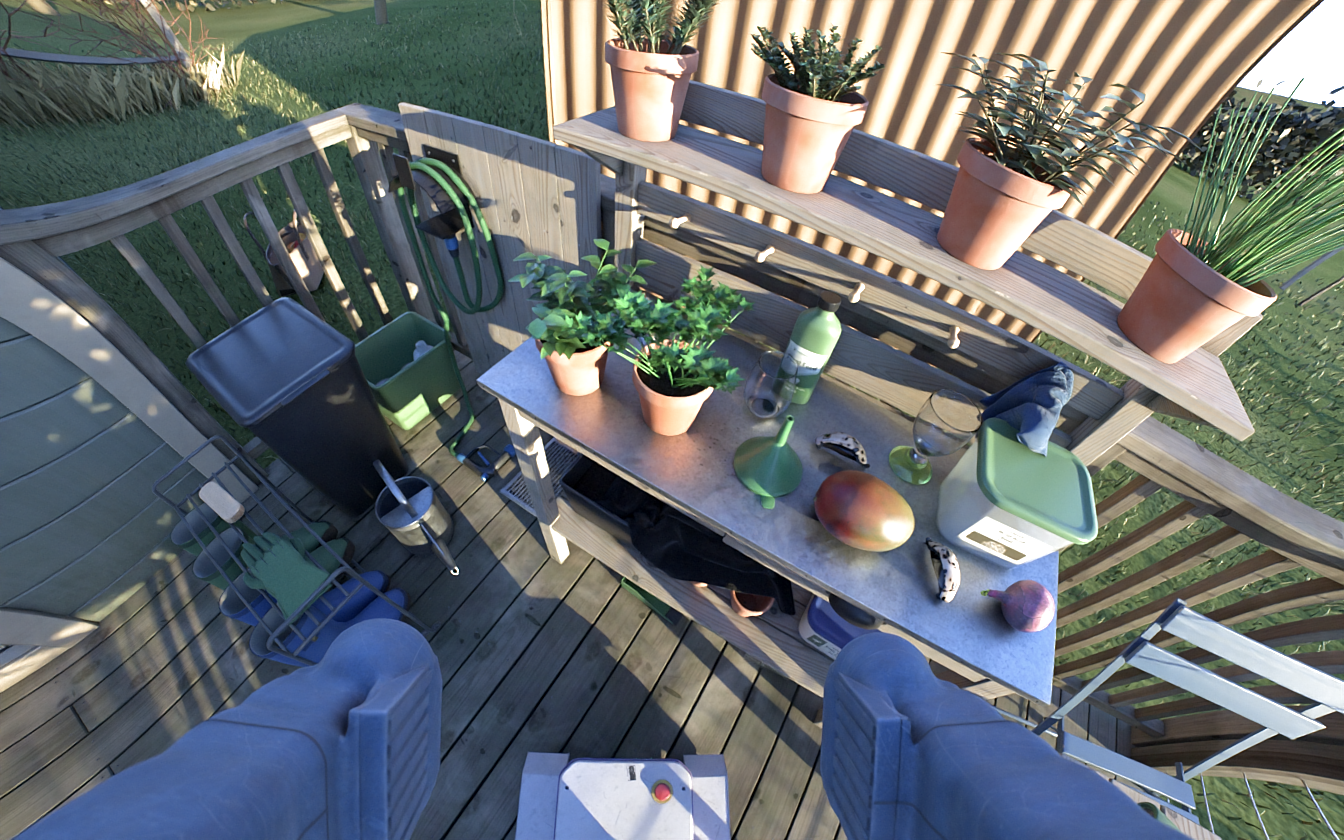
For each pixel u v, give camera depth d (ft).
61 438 2.782
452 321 5.546
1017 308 1.529
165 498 2.854
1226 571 2.424
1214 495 2.056
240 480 3.172
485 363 5.460
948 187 1.847
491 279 4.208
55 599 3.104
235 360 3.368
